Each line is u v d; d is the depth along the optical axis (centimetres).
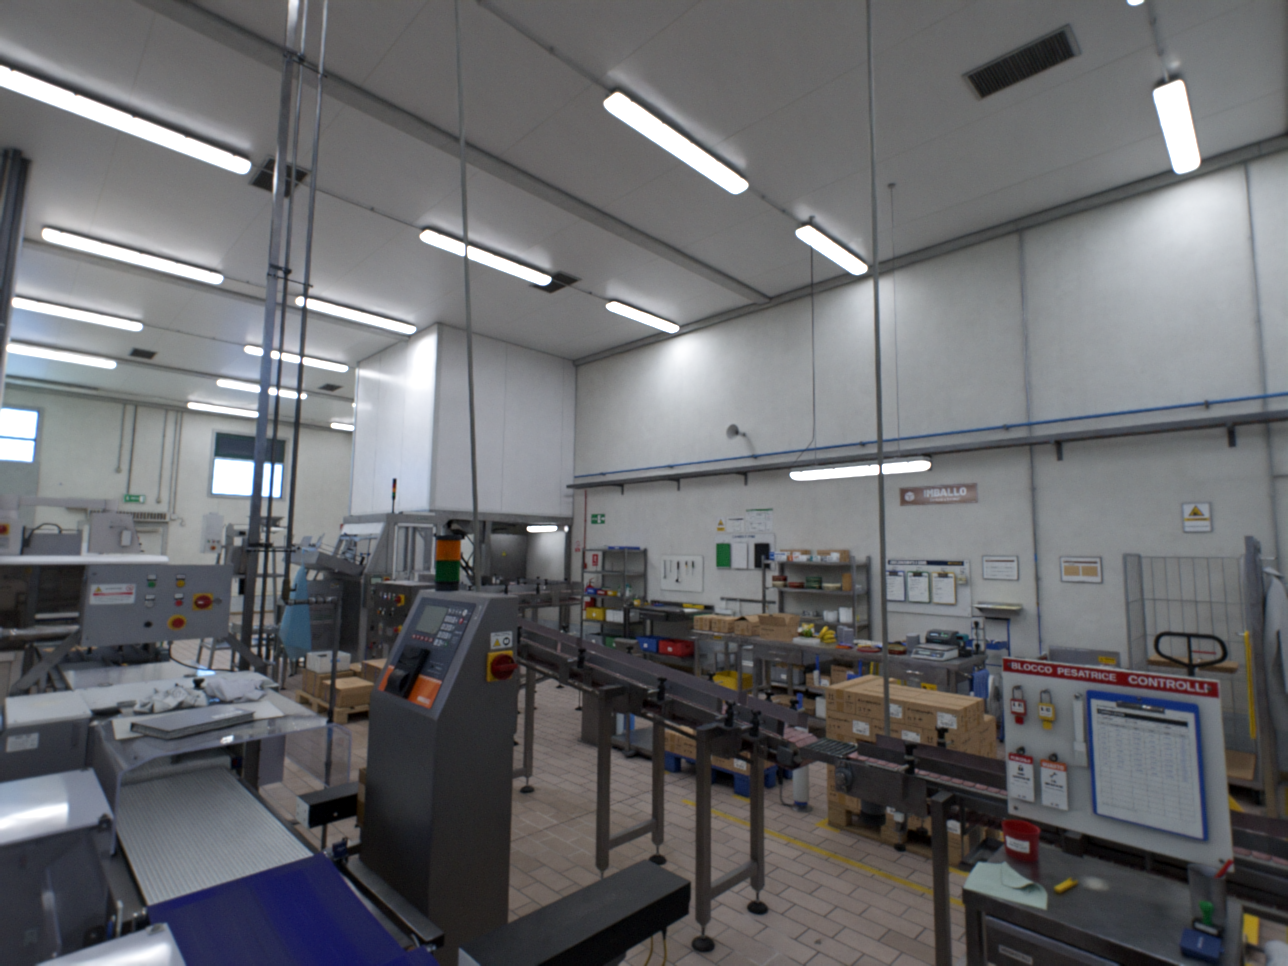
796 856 354.4
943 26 406.4
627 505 1010.6
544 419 1073.8
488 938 115.2
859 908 303.1
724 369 894.5
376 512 1043.1
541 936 116.0
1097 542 576.0
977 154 535.7
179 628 248.5
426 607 183.9
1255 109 478.4
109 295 857.7
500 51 430.7
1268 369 506.5
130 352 1105.0
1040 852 177.5
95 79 460.7
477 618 164.2
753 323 865.5
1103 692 169.2
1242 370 517.1
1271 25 402.9
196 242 705.7
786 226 657.1
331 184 590.4
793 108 482.8
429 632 175.7
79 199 620.7
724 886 282.8
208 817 182.5
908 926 288.9
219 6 397.4
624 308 860.9
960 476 662.9
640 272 769.1
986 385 652.2
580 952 114.5
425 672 167.0
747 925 288.3
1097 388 585.3
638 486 996.6
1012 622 618.6
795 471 621.0
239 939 123.8
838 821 391.2
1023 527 618.5
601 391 1077.3
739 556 846.7
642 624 959.0
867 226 655.3
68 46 430.5
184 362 1165.6
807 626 639.4
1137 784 162.7
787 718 285.1
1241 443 514.1
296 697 685.9
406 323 945.7
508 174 563.0
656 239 687.5
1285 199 507.4
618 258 733.0
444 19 405.2
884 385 728.5
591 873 333.2
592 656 355.1
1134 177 565.7
